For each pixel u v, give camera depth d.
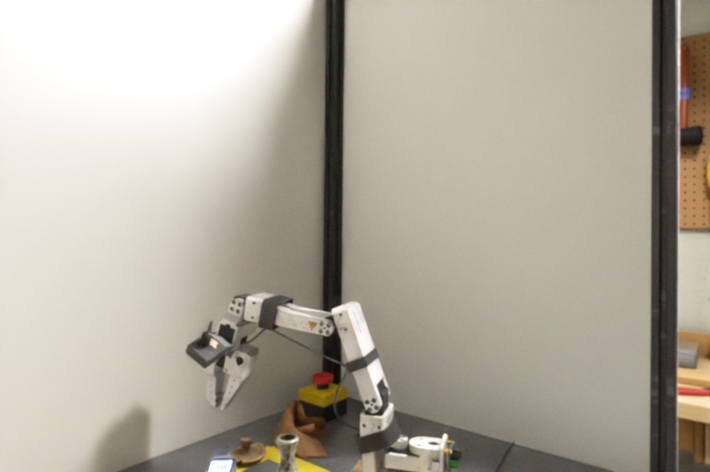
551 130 0.792
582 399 0.758
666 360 0.664
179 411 0.794
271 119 0.946
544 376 0.795
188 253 0.807
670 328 0.661
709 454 1.079
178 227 0.792
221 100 0.856
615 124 0.733
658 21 0.673
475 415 0.870
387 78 0.997
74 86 0.667
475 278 0.873
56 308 0.651
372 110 1.020
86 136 0.680
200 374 0.825
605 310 0.740
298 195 1.004
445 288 0.910
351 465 0.743
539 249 0.803
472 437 0.850
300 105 1.007
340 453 0.783
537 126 0.806
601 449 0.741
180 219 0.795
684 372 1.252
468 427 0.878
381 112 1.006
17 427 0.617
